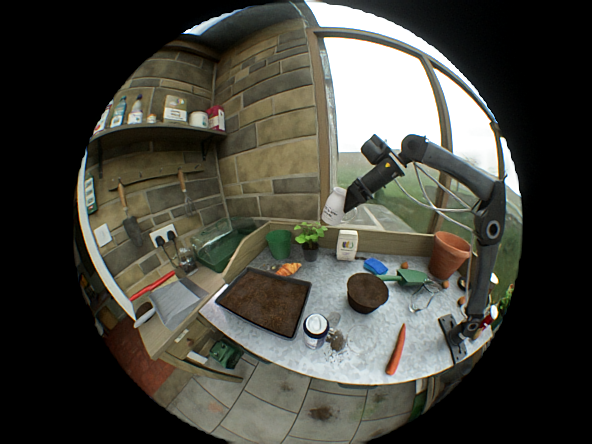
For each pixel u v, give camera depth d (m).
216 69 0.392
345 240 0.513
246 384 0.438
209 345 0.635
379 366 0.151
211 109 0.482
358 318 0.292
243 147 0.628
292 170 0.601
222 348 0.541
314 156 0.535
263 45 0.261
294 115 0.470
